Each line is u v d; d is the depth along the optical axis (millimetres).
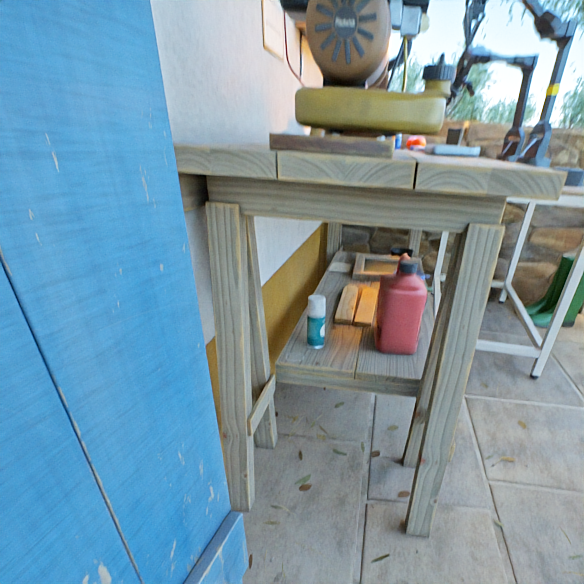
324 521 980
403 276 1009
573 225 2268
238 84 860
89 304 257
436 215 647
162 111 286
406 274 1002
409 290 1020
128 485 330
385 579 858
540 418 1416
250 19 883
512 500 1074
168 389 358
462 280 678
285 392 1465
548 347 1567
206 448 449
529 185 504
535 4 1171
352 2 500
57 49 207
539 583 871
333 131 626
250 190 662
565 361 1821
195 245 750
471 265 666
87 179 238
